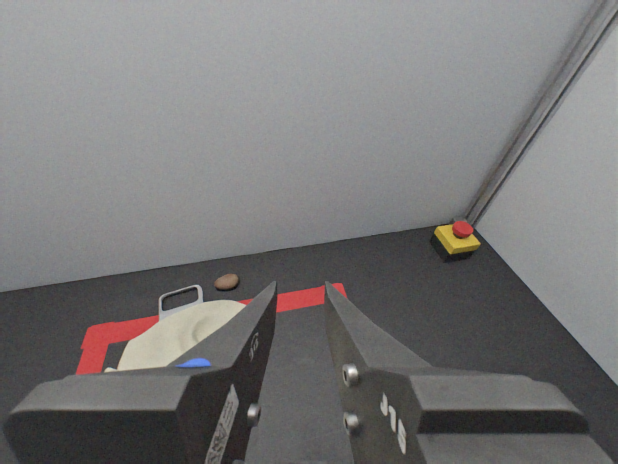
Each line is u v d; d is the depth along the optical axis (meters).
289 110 0.404
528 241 0.562
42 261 0.505
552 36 0.410
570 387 0.444
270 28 0.327
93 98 0.339
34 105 0.331
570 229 0.483
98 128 0.365
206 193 0.477
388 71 0.394
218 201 0.495
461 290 0.567
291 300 0.541
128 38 0.305
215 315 0.489
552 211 0.508
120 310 0.518
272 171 0.474
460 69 0.416
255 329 0.085
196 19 0.306
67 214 0.447
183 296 0.542
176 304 0.529
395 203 0.605
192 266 0.593
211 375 0.056
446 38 0.379
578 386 0.445
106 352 0.464
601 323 0.457
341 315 0.092
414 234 0.677
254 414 0.083
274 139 0.432
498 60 0.419
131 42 0.308
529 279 0.571
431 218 0.674
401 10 0.343
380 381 0.060
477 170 0.586
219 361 0.068
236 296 0.545
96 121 0.358
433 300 0.549
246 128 0.409
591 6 0.391
